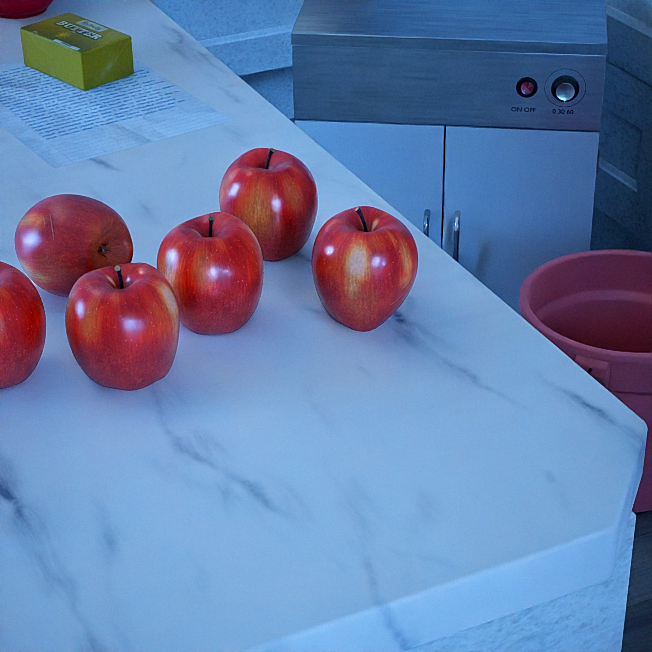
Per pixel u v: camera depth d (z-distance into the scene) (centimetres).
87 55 148.3
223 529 92.1
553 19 255.3
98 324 101.0
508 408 102.6
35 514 93.6
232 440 99.9
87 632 84.6
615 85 280.7
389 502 94.1
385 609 86.3
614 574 100.8
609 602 101.9
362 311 109.2
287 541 91.1
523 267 268.6
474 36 249.1
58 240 110.9
